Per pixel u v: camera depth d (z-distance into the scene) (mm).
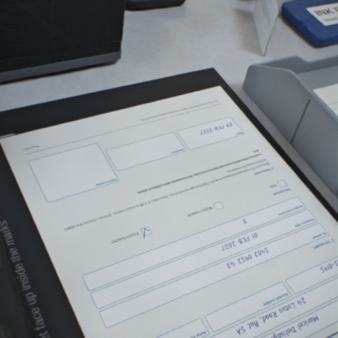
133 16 571
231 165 432
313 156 438
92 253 357
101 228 372
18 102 454
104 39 478
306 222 402
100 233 369
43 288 336
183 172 420
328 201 425
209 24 581
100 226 373
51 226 367
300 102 435
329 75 535
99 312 329
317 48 578
